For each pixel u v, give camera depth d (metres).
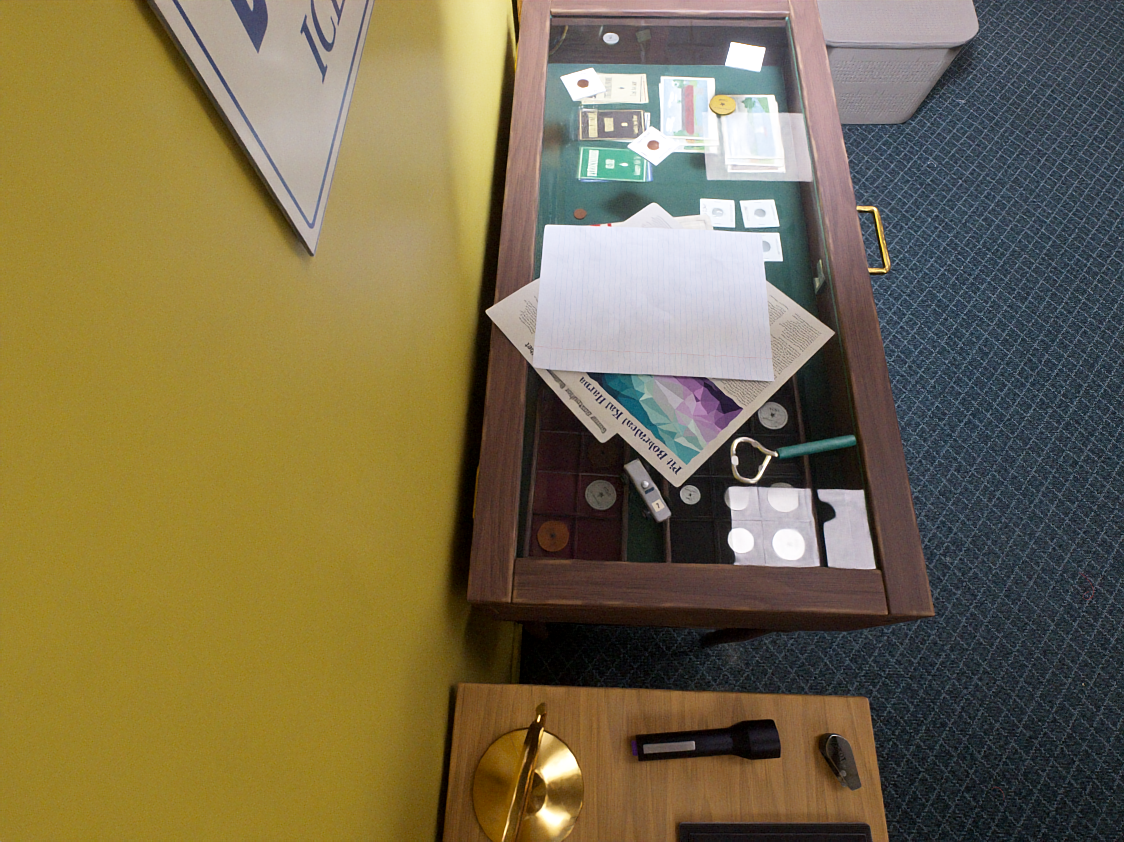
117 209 0.176
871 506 0.621
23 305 0.147
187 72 0.205
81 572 0.167
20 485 0.148
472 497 0.779
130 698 0.186
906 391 1.667
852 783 0.595
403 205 0.452
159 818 0.201
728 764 0.622
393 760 0.463
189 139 0.207
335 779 0.350
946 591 1.461
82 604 0.167
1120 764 1.317
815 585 0.590
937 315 1.759
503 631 1.157
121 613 0.182
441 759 0.635
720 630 1.244
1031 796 1.296
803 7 0.917
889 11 1.818
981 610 1.443
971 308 1.766
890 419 0.656
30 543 0.151
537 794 0.592
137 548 0.188
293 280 0.284
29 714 0.152
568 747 0.625
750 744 0.597
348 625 0.364
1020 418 1.632
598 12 0.923
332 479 0.335
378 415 0.408
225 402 0.232
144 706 0.192
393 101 0.422
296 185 0.272
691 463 0.648
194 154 0.210
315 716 0.321
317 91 0.291
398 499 0.459
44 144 0.152
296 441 0.291
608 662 1.410
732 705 0.643
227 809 0.241
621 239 0.760
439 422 0.586
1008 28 2.225
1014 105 2.076
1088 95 2.090
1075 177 1.950
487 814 0.600
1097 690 1.374
